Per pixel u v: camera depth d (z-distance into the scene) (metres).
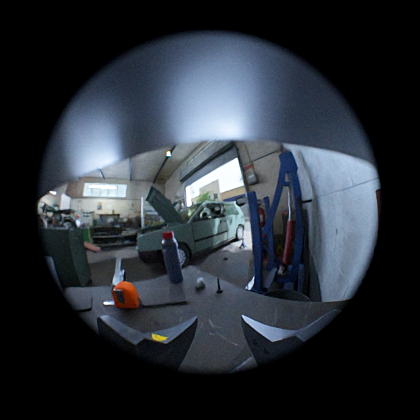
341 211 0.143
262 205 1.789
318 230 0.418
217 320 0.092
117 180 4.699
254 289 0.568
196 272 0.290
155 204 2.296
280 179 0.716
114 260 1.432
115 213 2.857
